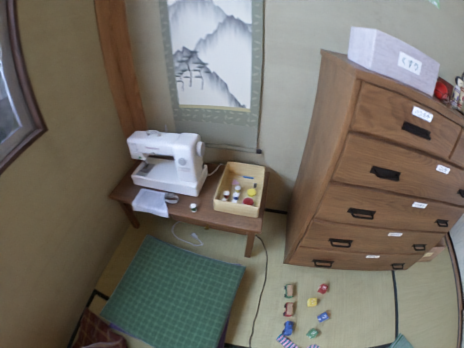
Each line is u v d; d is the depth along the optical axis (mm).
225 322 709
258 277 960
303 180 859
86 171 825
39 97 492
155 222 1256
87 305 800
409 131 322
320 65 649
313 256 821
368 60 334
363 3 403
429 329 404
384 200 504
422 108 286
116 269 994
